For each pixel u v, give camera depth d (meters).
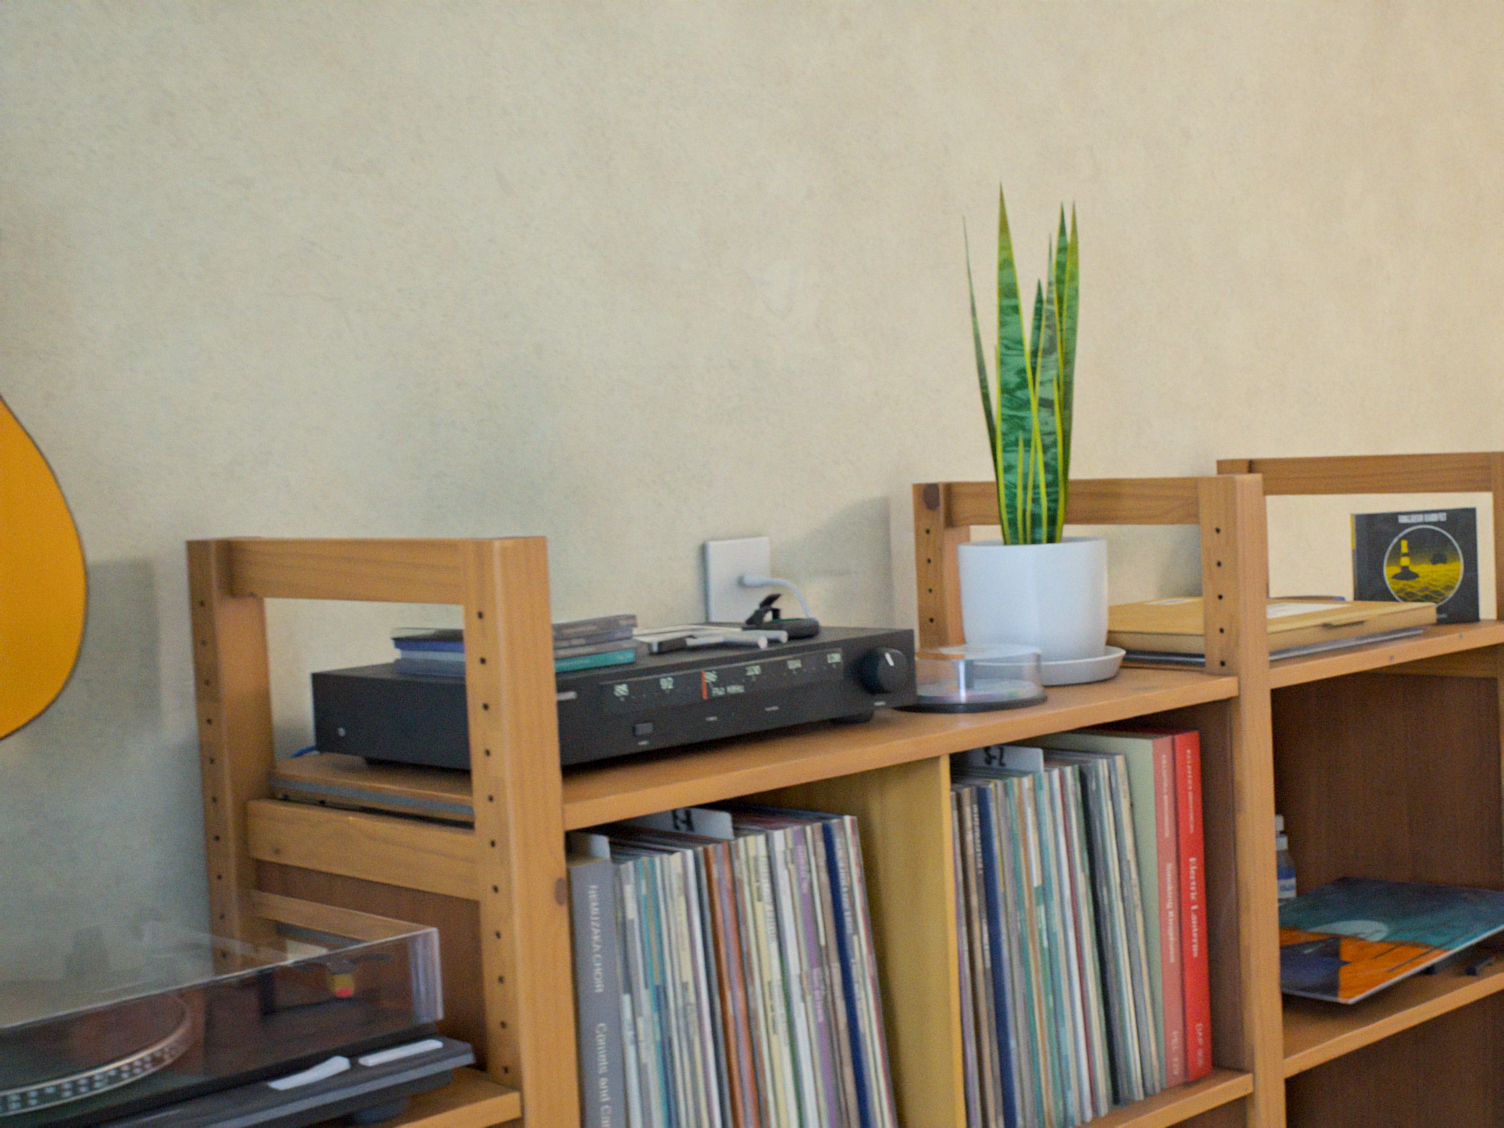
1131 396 2.697
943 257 2.466
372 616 1.964
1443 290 3.185
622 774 1.690
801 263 2.317
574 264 2.114
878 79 2.393
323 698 1.799
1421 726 2.613
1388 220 3.084
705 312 2.227
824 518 2.344
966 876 1.901
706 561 2.226
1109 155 2.664
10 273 1.736
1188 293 2.773
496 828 1.540
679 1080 1.677
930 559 2.384
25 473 1.605
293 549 1.718
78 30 1.772
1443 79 3.180
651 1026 1.661
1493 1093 2.583
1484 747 2.558
